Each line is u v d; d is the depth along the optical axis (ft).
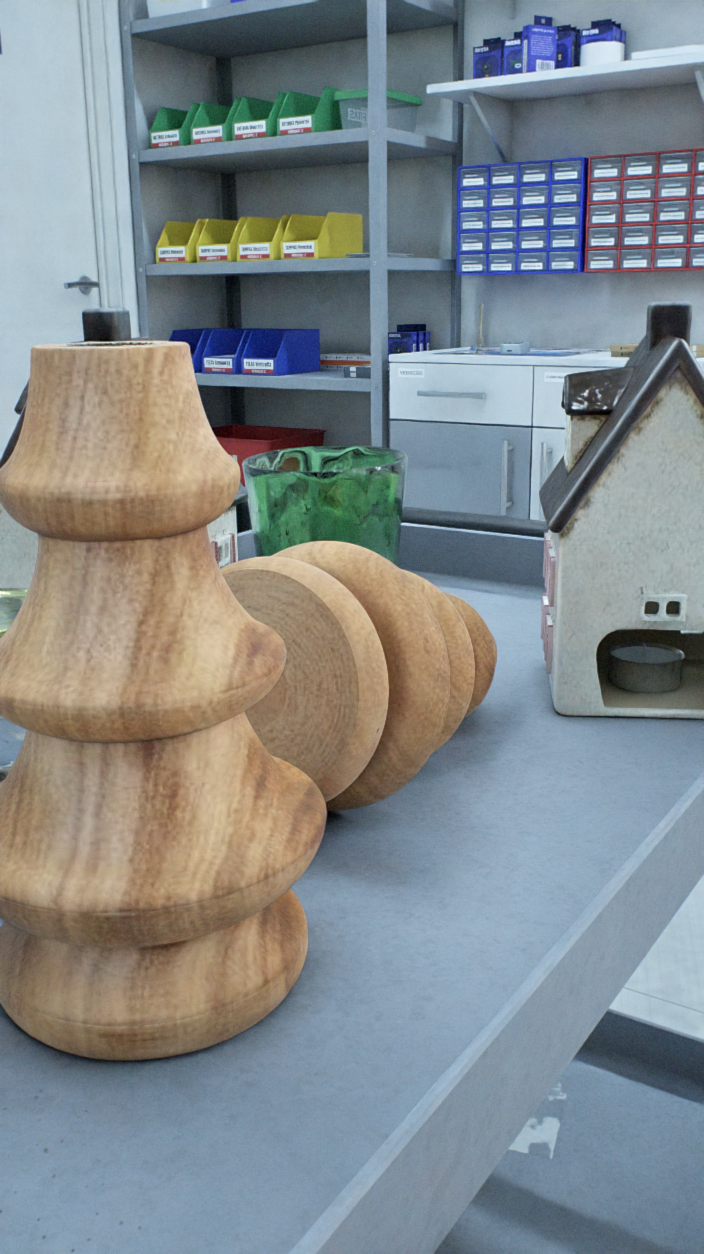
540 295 9.466
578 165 8.985
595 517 1.709
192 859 0.964
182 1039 0.995
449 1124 0.799
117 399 0.916
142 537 0.942
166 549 0.962
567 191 8.984
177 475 0.926
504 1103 0.884
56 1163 0.891
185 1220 0.834
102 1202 0.852
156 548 0.957
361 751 1.285
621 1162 2.410
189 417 0.956
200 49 10.112
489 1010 1.072
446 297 9.926
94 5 9.389
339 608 1.281
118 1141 0.913
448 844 1.394
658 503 1.694
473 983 1.114
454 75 9.397
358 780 1.402
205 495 0.943
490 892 1.282
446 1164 0.805
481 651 1.695
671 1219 2.261
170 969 1.009
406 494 9.083
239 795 1.012
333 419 10.857
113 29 9.456
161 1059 1.010
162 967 1.008
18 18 8.957
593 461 1.677
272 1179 0.872
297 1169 0.881
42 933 0.960
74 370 0.914
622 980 1.106
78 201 9.719
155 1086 0.976
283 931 1.092
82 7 9.410
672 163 8.492
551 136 9.102
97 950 1.007
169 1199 0.854
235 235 9.576
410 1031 1.043
